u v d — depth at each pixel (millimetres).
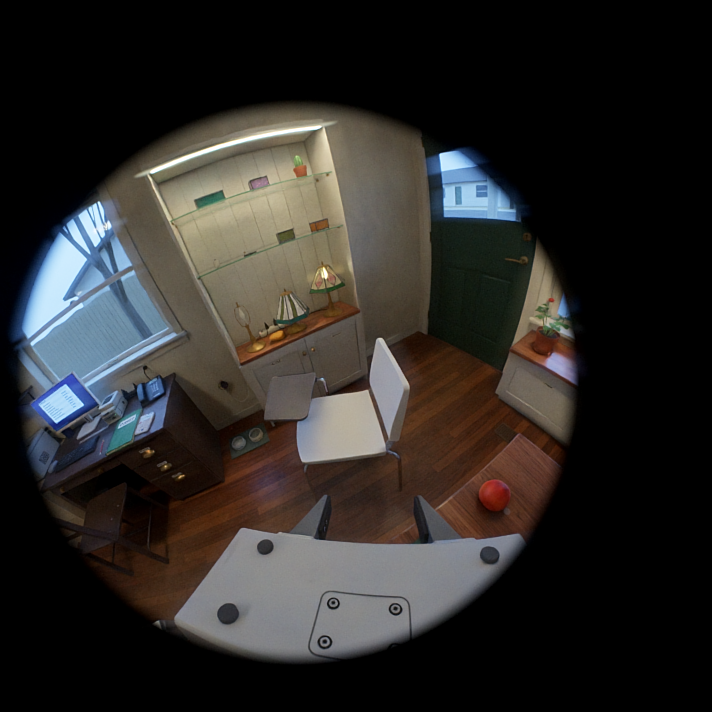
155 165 685
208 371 1669
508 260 1043
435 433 1358
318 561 60
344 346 1650
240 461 1664
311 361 1600
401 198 1431
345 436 1065
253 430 1844
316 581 53
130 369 1401
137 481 1706
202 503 1452
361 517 1119
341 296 1668
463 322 1701
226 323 1497
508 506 287
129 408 1335
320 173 977
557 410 891
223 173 988
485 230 1121
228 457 1727
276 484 1431
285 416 1004
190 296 1332
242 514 1321
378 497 1175
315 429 1150
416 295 2032
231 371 1746
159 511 1472
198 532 1282
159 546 1243
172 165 763
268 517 1265
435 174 1191
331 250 1460
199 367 1622
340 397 1267
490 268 1238
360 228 1478
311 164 1094
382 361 935
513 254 1027
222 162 950
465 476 1083
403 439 1407
